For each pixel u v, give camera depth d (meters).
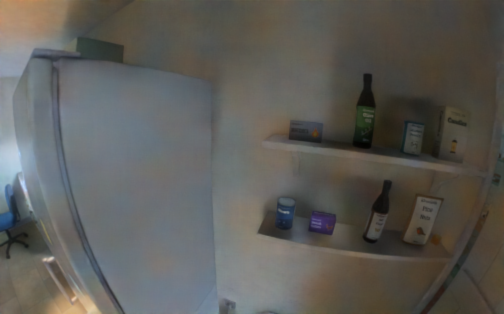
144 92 0.445
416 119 0.507
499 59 0.259
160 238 0.562
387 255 0.482
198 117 0.698
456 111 0.364
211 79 0.785
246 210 0.862
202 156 0.760
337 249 0.551
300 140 0.600
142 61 0.921
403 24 0.440
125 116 0.403
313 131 0.577
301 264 0.815
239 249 0.935
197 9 0.731
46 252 1.525
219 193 0.899
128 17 0.905
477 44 0.305
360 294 0.721
